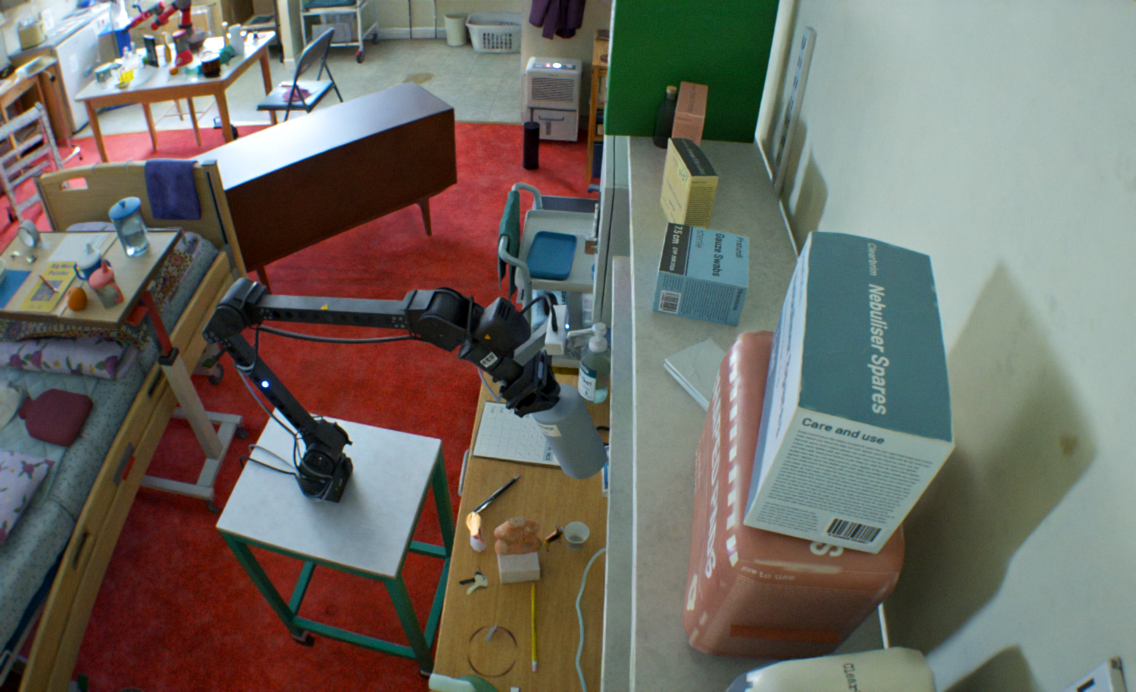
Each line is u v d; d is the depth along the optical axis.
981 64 0.433
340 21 4.993
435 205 3.656
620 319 1.235
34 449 1.644
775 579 0.398
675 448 0.664
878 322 0.376
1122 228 0.284
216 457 2.284
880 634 0.520
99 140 3.509
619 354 1.174
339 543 1.421
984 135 0.439
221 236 2.470
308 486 1.470
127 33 4.502
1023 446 0.380
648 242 0.897
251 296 1.136
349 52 5.318
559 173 3.933
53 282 1.681
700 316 0.790
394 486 1.539
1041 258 0.371
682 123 0.916
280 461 1.562
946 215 0.508
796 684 0.332
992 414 0.424
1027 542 0.357
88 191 2.324
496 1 5.307
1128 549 0.256
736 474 0.442
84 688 1.483
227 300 1.123
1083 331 0.323
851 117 0.726
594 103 3.531
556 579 1.276
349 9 5.125
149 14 3.264
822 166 0.831
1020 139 0.389
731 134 1.106
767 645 0.462
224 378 2.715
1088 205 0.316
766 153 1.115
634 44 0.991
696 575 0.489
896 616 0.525
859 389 0.338
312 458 1.383
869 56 0.662
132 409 1.888
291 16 4.811
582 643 1.176
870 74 0.662
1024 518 0.366
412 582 2.141
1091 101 0.302
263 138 2.883
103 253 1.795
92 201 2.360
